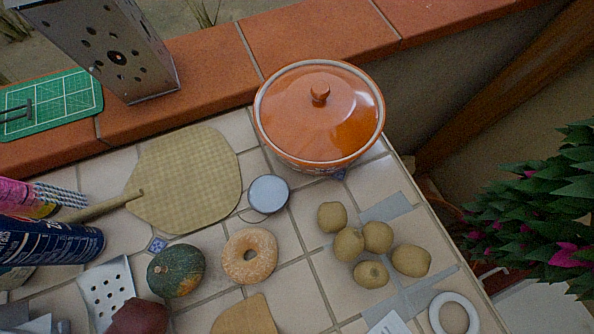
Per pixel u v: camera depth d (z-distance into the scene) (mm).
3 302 274
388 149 348
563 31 474
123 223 307
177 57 371
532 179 325
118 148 361
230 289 280
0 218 200
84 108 333
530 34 587
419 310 270
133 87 315
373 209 313
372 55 392
